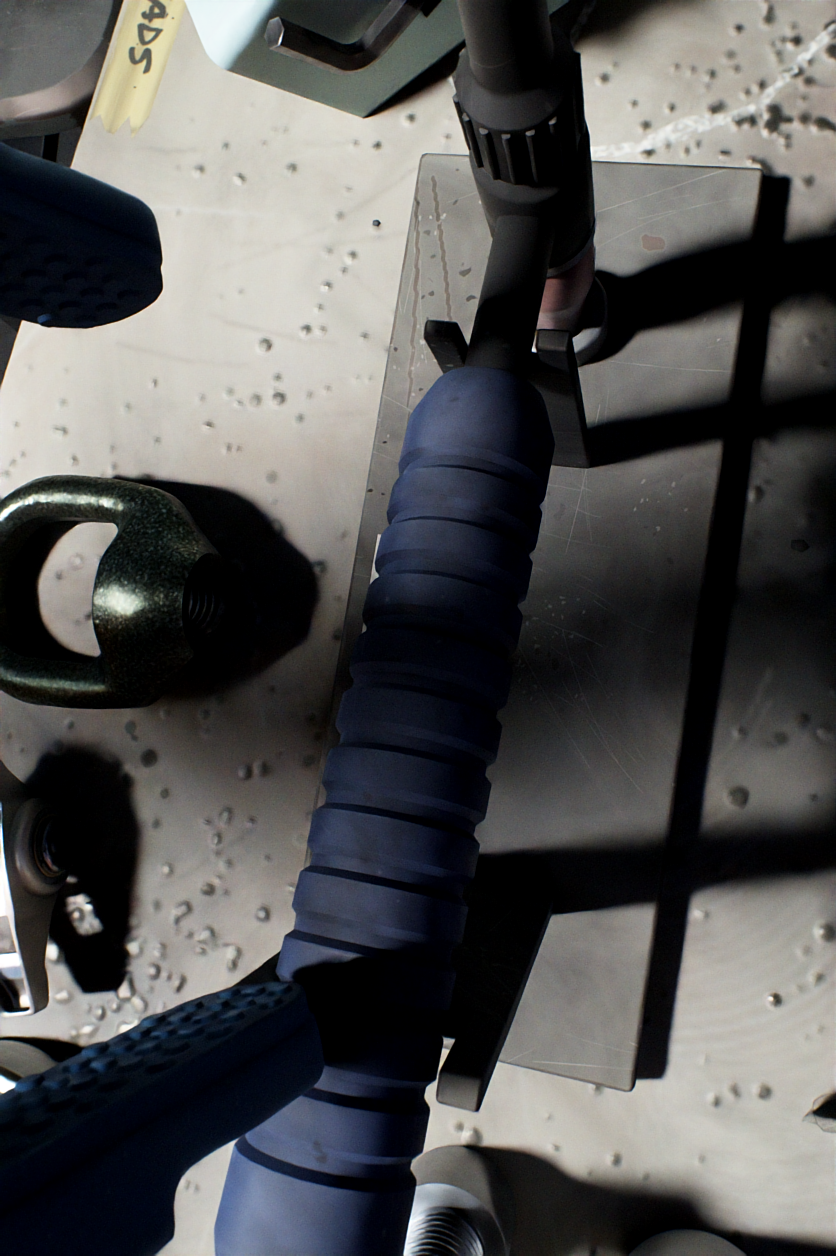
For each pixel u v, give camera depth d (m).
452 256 0.259
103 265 0.117
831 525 0.244
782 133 0.254
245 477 0.276
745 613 0.246
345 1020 0.127
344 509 0.269
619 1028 0.234
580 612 0.244
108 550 0.250
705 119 0.259
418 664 0.141
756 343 0.251
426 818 0.136
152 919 0.270
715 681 0.246
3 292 0.118
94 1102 0.089
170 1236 0.091
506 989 0.161
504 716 0.246
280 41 0.227
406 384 0.258
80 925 0.274
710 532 0.240
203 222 0.285
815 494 0.245
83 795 0.277
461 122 0.159
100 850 0.275
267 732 0.268
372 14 0.242
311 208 0.279
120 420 0.285
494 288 0.170
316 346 0.275
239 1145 0.130
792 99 0.255
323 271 0.277
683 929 0.243
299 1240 0.119
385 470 0.258
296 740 0.266
